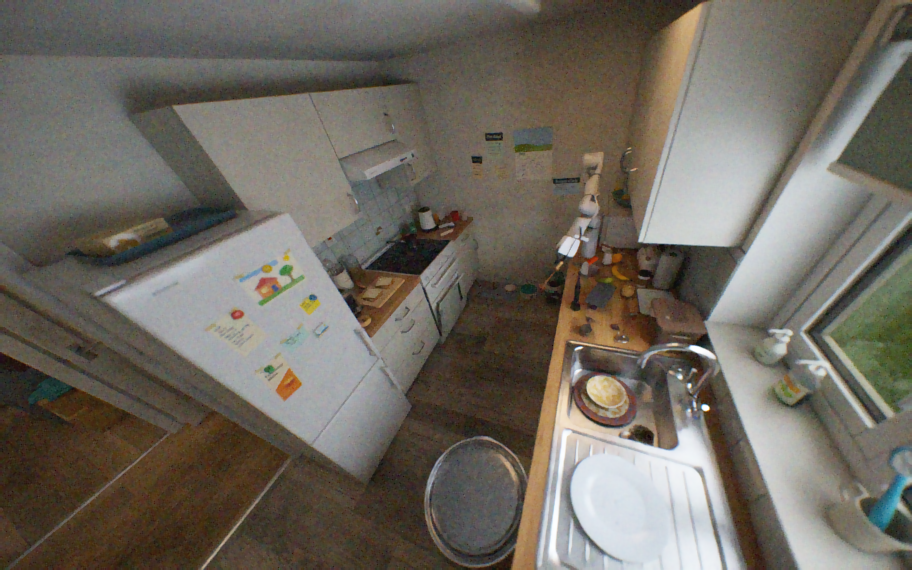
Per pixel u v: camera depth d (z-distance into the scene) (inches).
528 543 30.20
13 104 32.97
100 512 69.95
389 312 67.01
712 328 43.38
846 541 23.59
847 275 30.30
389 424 70.99
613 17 61.67
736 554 27.43
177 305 30.67
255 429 62.84
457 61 77.30
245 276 36.57
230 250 34.69
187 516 66.53
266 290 39.23
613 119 73.63
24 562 63.42
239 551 59.68
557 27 65.84
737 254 37.93
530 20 61.85
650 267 62.64
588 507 31.73
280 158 49.98
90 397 87.22
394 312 70.25
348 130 62.92
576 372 53.49
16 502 74.93
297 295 43.67
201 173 43.93
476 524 39.40
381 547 57.01
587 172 58.66
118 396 73.94
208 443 81.39
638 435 42.83
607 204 77.04
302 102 52.51
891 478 23.89
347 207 65.12
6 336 58.35
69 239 37.62
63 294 32.14
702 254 48.98
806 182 29.68
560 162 85.15
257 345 38.95
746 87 28.01
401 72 84.15
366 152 67.96
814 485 26.77
